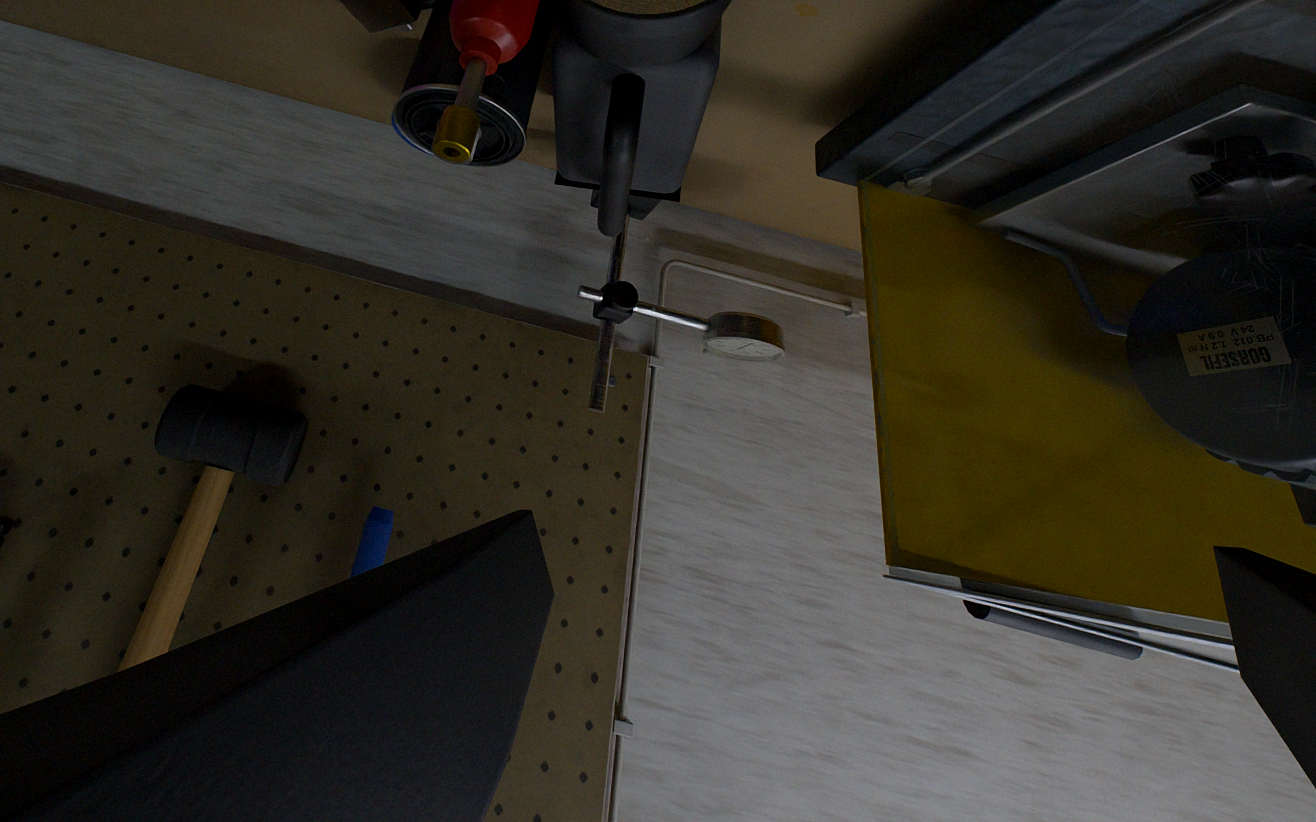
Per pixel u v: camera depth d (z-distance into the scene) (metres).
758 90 0.440
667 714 0.430
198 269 0.506
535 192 0.608
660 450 0.510
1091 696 0.468
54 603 0.395
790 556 0.486
